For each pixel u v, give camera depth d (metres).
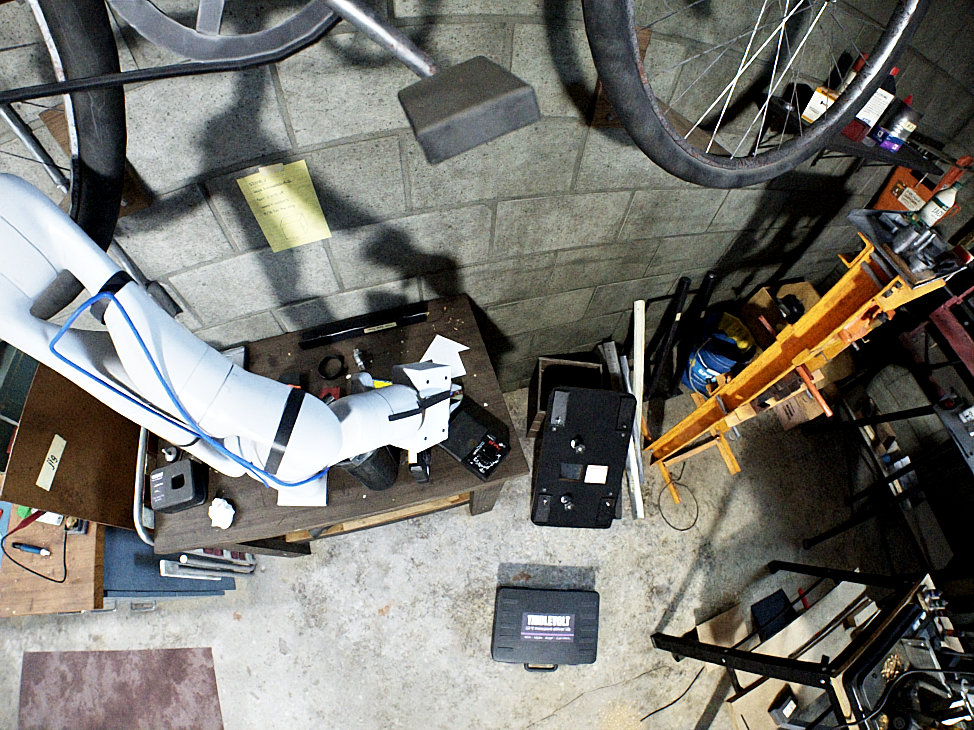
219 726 0.917
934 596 0.579
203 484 0.724
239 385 0.278
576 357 1.712
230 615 1.171
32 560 0.574
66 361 0.204
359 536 1.418
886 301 0.553
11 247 0.145
